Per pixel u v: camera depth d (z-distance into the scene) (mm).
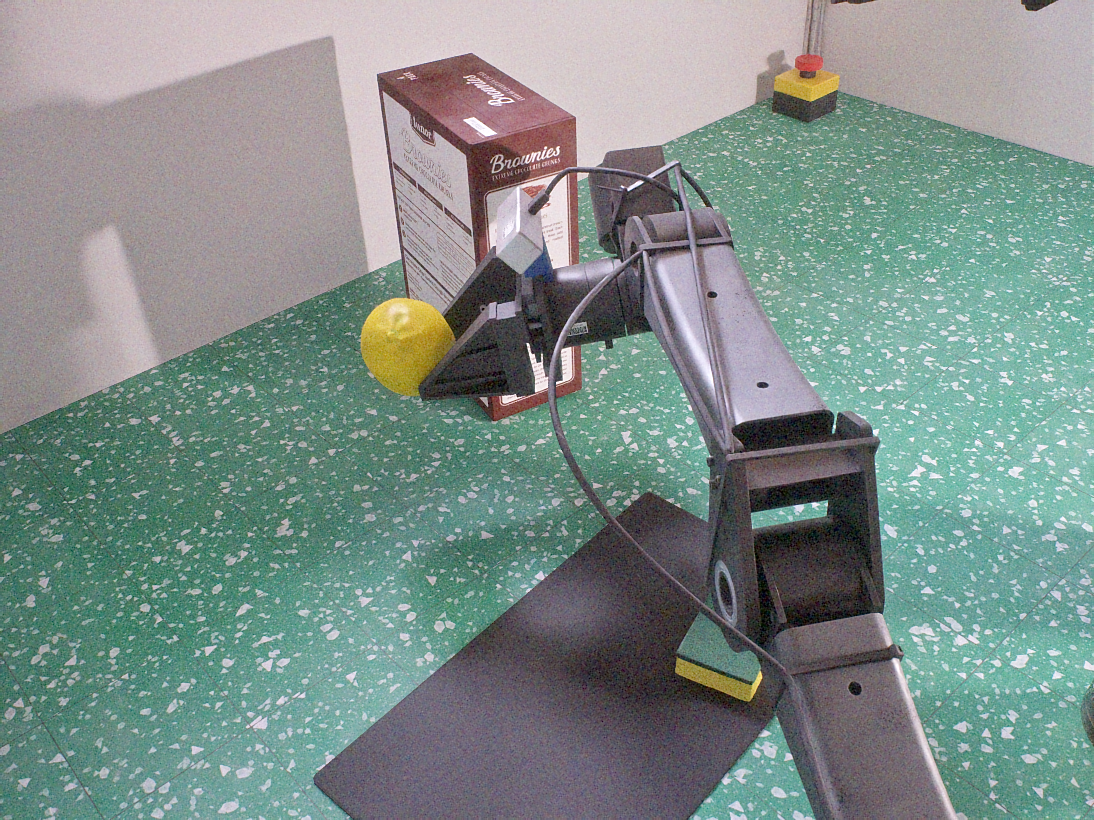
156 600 849
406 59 1162
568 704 752
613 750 720
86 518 930
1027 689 750
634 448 978
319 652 800
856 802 502
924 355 1079
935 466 943
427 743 730
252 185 1100
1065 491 911
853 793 504
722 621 529
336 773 714
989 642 784
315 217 1170
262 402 1057
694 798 689
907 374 1054
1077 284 1177
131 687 780
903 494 915
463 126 878
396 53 1150
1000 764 703
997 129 1487
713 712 742
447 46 1191
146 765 727
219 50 1014
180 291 1096
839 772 509
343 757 724
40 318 1008
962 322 1125
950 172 1412
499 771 711
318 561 877
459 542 889
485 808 689
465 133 866
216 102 1034
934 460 949
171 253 1071
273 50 1051
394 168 1028
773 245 1272
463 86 950
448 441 997
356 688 772
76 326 1036
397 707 755
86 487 963
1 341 992
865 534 561
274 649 804
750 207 1353
